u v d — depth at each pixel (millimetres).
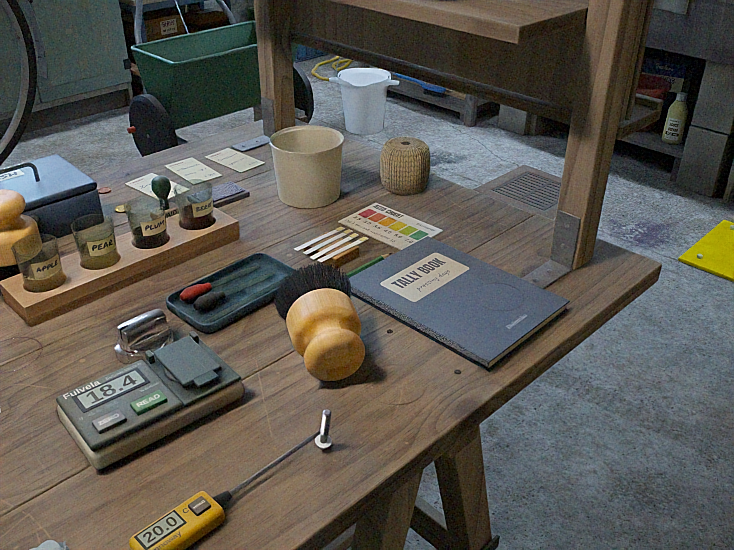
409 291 850
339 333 698
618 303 873
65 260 882
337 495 614
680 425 1755
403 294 845
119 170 1173
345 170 1174
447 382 737
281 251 956
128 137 3312
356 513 616
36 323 815
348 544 1177
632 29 778
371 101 3250
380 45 1071
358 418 693
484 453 1678
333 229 1007
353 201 1080
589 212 880
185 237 930
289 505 605
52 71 3277
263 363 762
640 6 771
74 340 793
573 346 823
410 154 1062
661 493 1578
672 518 1521
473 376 745
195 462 645
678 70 3053
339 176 1068
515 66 917
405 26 1023
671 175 2917
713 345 2021
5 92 3167
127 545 570
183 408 666
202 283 875
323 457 650
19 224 858
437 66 1009
